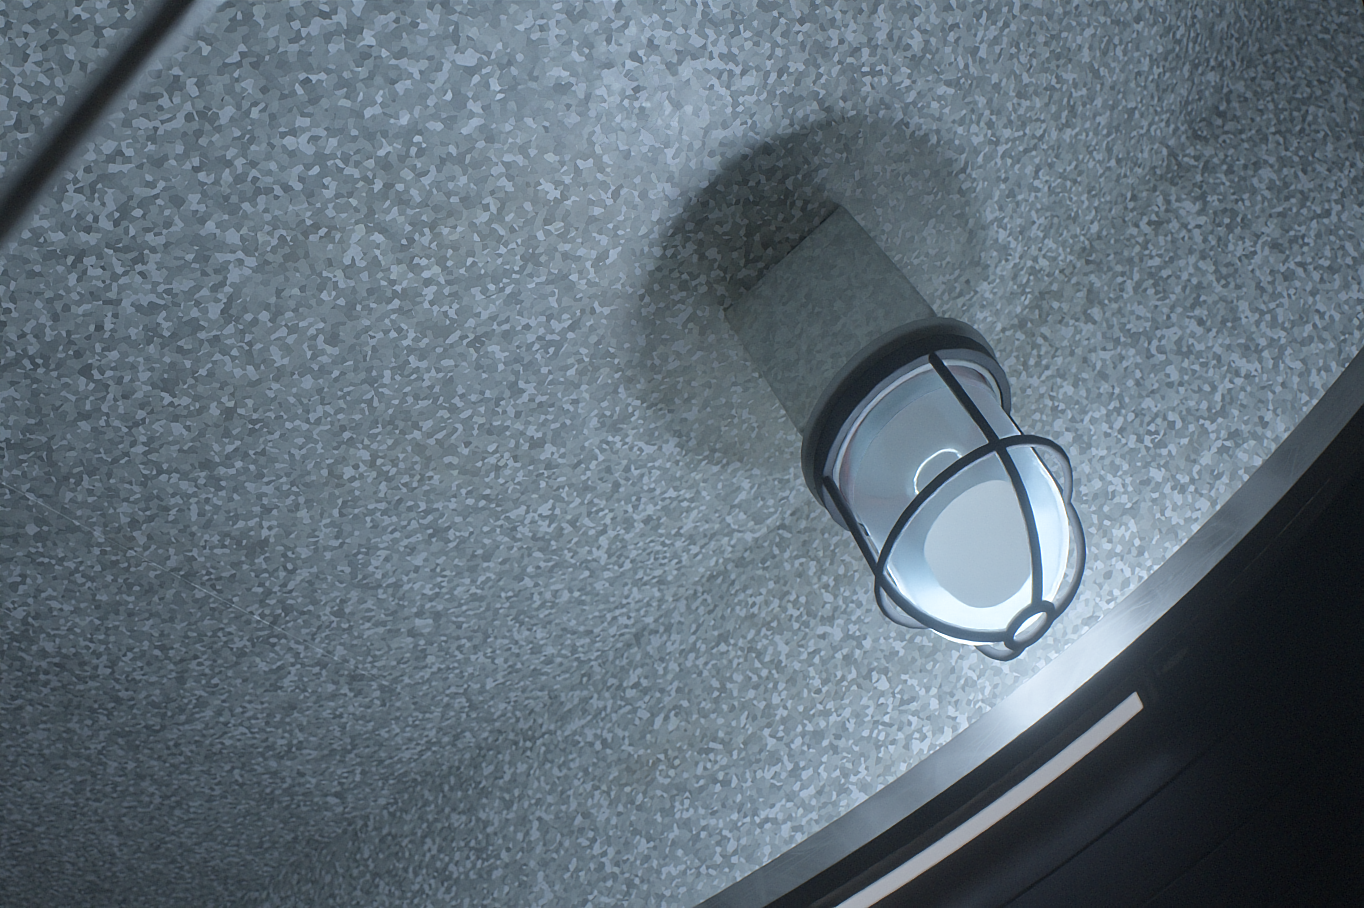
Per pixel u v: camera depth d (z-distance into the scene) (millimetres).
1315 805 908
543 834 772
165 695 814
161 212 567
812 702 637
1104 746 1317
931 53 495
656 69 514
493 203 566
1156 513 467
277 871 988
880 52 498
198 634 772
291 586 744
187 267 589
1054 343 572
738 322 594
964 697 542
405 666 802
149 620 762
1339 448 345
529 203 566
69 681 802
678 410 657
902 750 564
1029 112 511
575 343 624
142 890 1004
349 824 939
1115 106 500
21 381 633
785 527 717
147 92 525
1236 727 1100
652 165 550
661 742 726
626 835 711
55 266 586
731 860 632
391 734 855
